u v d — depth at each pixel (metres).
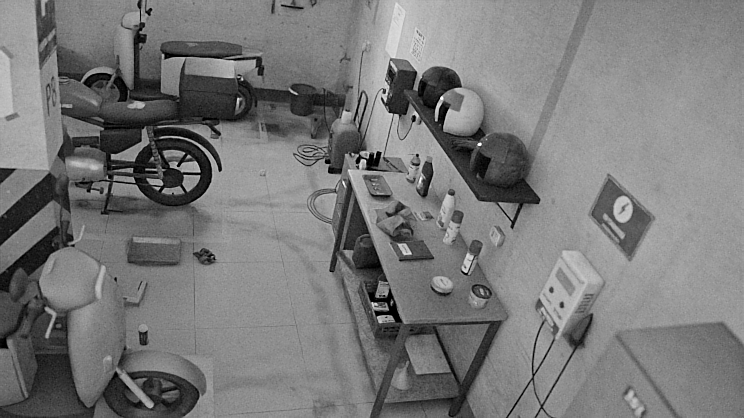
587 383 1.490
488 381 2.842
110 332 2.165
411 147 4.050
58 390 2.385
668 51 1.777
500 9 2.877
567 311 2.106
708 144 1.615
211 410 2.831
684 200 1.701
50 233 2.490
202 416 2.788
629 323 1.910
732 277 1.512
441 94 3.094
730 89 1.538
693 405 1.212
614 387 1.386
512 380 2.624
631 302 1.908
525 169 2.492
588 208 2.162
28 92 2.102
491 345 2.835
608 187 2.051
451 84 3.089
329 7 5.877
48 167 2.305
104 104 3.684
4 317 2.101
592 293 2.056
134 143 3.771
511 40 2.765
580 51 2.235
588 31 2.186
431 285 2.732
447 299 2.686
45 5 2.055
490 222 2.910
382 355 3.156
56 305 1.967
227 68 3.761
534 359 2.461
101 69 5.077
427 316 2.553
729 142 1.540
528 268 2.551
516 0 2.724
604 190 2.072
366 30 5.306
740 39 1.501
